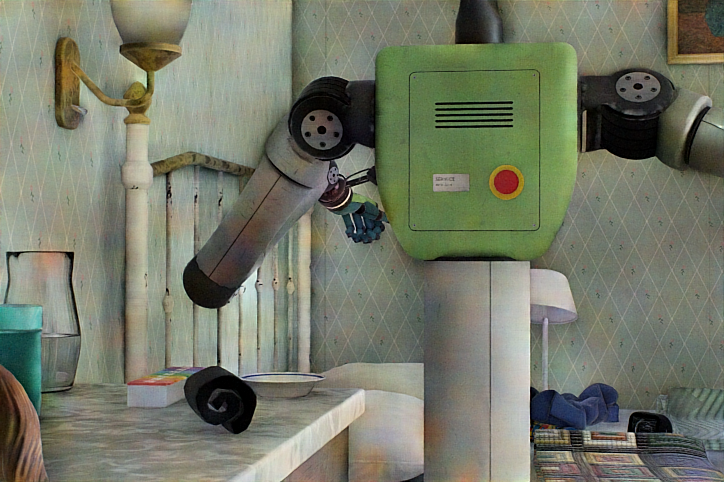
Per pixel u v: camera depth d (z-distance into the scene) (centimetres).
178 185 246.8
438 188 169.1
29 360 117.8
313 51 351.9
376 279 347.8
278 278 310.8
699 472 220.5
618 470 223.1
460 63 169.2
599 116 173.6
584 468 223.8
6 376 59.1
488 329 167.2
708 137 167.4
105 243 206.8
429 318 171.7
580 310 338.7
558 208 166.8
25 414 58.6
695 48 334.3
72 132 192.7
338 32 350.8
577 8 340.4
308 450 113.1
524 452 170.1
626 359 336.5
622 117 171.0
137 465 92.9
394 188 170.2
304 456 111.3
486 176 168.2
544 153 167.1
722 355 332.6
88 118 199.3
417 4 347.4
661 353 335.1
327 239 350.2
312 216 351.0
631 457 236.9
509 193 166.8
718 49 333.4
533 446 263.7
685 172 335.0
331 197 222.8
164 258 237.9
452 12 345.8
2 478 58.2
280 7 338.1
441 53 169.7
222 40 279.3
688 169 334.9
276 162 182.4
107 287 207.7
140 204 206.2
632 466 227.3
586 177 339.2
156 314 233.2
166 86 239.2
